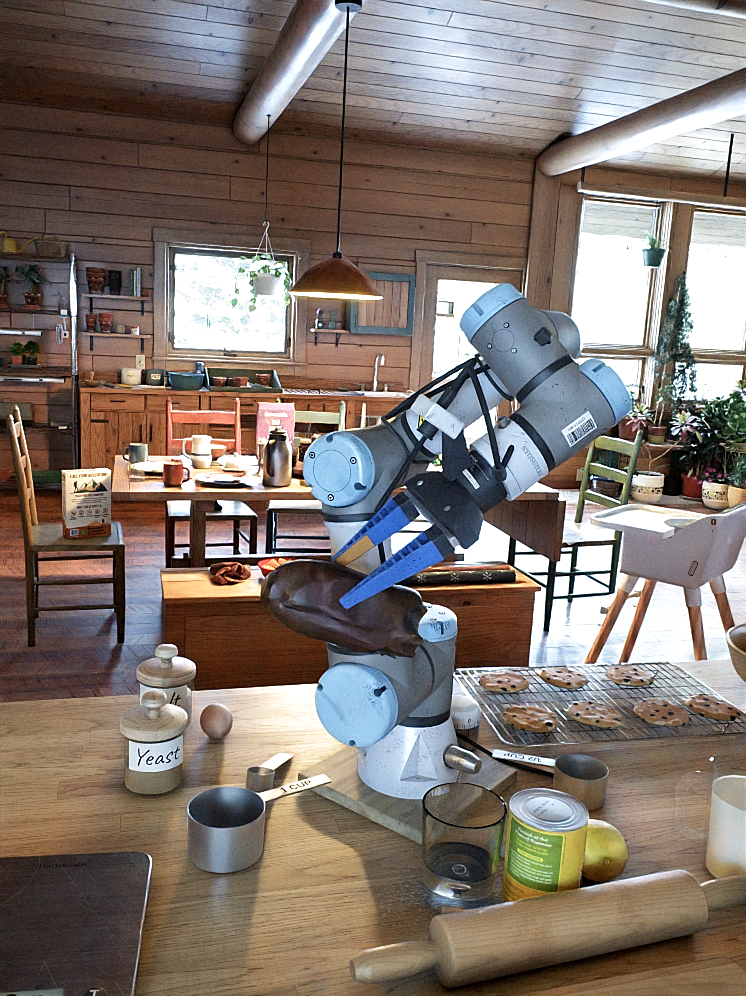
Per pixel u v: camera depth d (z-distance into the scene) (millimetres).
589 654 3374
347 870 894
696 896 806
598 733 1234
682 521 3384
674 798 1069
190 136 6938
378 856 920
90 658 3741
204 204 7068
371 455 858
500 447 750
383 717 869
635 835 985
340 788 1020
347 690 884
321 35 4277
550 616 4378
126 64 6238
